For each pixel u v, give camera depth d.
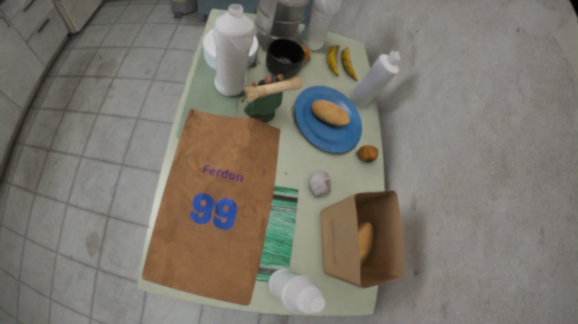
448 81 0.336
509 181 0.177
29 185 1.278
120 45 1.614
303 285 0.334
